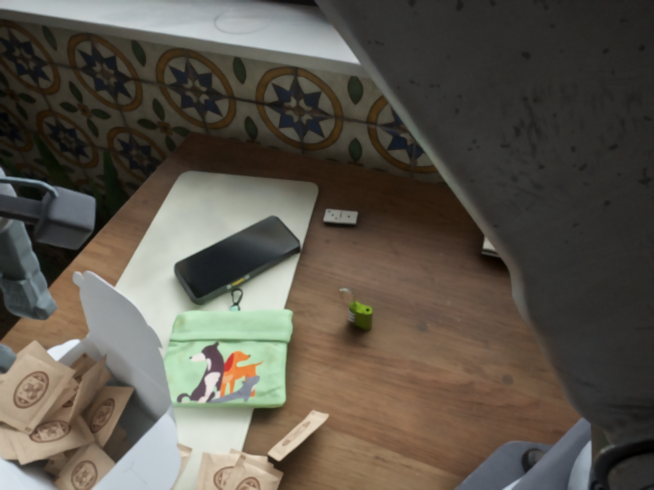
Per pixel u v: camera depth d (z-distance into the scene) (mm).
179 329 601
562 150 101
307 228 736
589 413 165
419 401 557
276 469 516
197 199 784
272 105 853
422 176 844
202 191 796
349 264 689
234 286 660
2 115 1181
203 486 494
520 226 119
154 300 660
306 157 846
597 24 82
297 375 584
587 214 110
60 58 965
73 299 673
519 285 137
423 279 667
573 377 153
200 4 847
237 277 658
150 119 996
